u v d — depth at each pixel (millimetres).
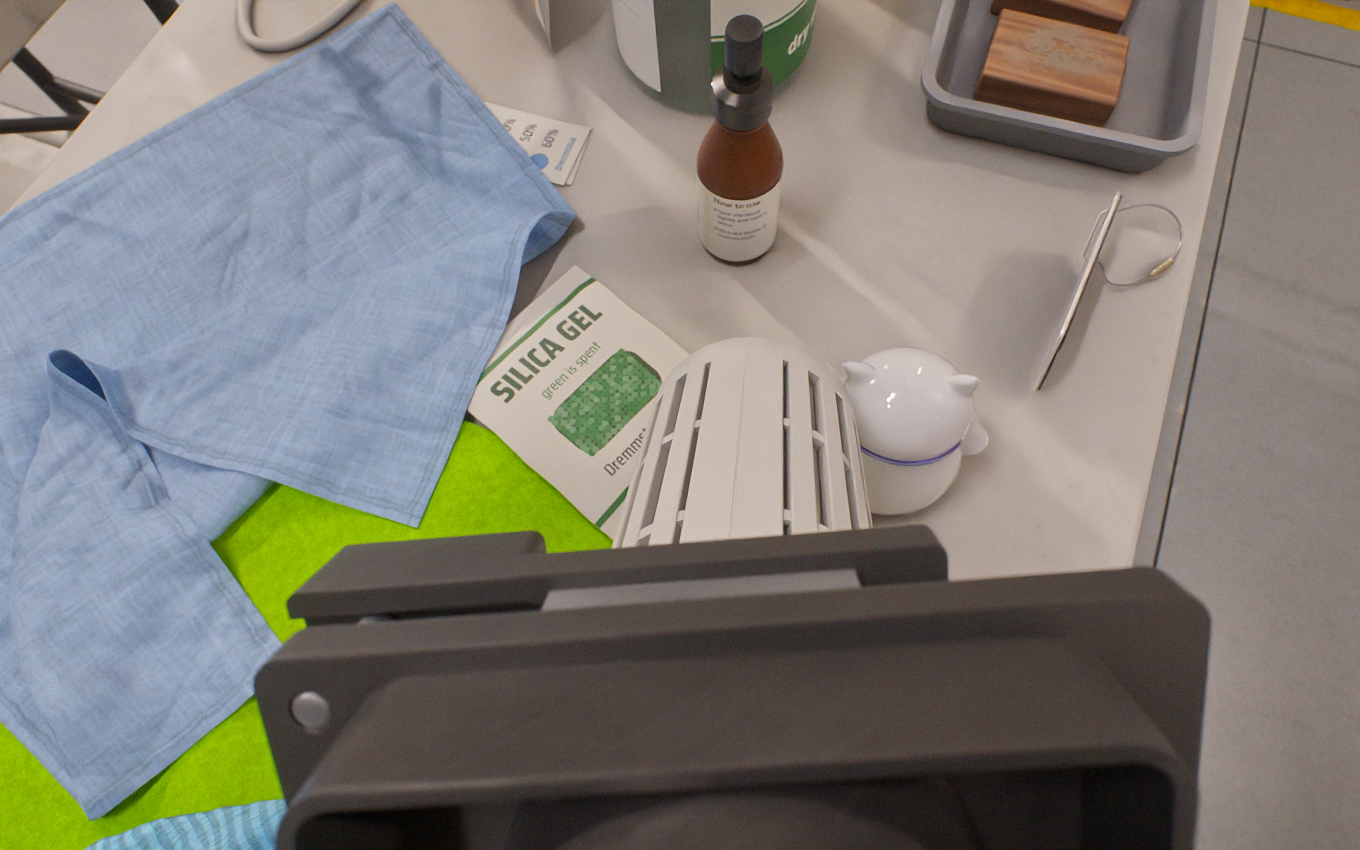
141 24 1522
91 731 321
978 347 391
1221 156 1324
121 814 324
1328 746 993
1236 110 1358
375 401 379
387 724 82
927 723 74
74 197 443
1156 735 71
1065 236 413
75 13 1539
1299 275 1237
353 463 373
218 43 484
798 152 439
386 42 477
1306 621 1049
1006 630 86
